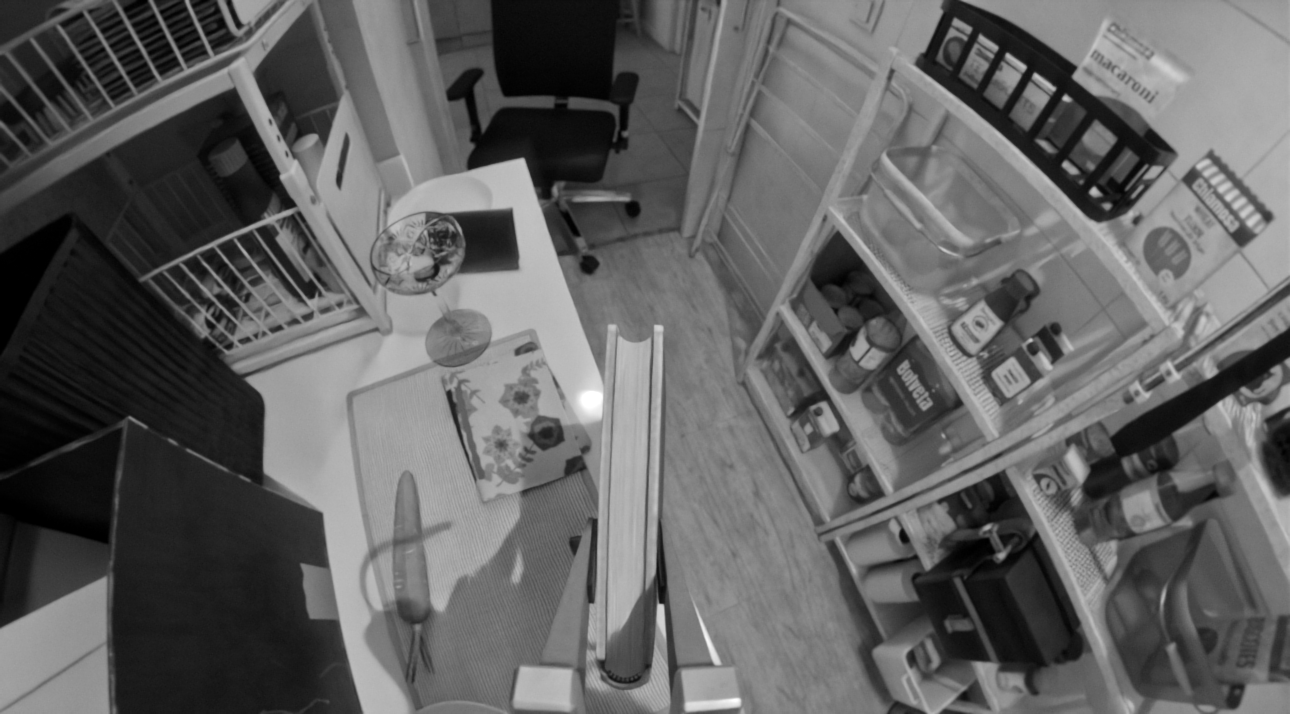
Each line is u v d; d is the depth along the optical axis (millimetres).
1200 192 256
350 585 320
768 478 1378
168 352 245
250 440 345
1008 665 662
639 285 1735
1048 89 399
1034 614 509
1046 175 425
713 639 1101
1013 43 389
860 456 1219
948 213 828
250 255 465
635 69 2814
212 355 313
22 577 106
